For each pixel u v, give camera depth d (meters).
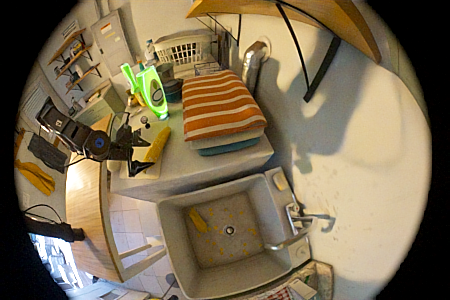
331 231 0.242
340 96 0.174
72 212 0.203
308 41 0.175
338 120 0.205
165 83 0.453
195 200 0.595
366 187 0.136
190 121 0.296
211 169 0.386
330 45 0.121
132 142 0.331
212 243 0.610
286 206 0.420
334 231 0.228
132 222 1.042
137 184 0.346
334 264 0.175
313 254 0.311
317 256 0.283
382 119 0.077
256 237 0.630
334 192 0.249
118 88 1.079
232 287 0.298
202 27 0.824
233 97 0.339
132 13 0.343
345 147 0.200
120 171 0.360
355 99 0.134
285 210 0.423
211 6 0.163
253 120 0.285
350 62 0.101
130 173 0.259
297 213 0.420
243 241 0.619
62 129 0.103
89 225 0.210
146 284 0.649
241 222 0.678
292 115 0.386
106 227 0.245
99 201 0.268
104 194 0.313
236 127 0.291
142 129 0.452
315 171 0.330
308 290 0.143
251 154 0.411
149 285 0.652
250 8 0.160
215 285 0.330
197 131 0.282
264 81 0.480
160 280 0.728
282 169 0.516
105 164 0.375
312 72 0.227
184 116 0.311
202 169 0.382
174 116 0.487
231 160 0.399
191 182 0.453
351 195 0.184
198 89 0.362
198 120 0.296
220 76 0.407
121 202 1.136
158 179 0.360
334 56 0.133
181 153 0.406
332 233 0.235
